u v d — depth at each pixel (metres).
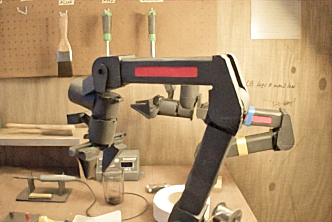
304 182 1.194
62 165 1.115
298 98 1.104
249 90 1.086
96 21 0.981
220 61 0.440
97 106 0.582
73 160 1.113
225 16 1.019
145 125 1.095
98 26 0.985
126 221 0.762
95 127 0.594
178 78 0.494
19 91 1.040
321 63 1.076
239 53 1.052
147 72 0.519
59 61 0.949
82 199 0.871
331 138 1.154
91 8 0.969
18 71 1.003
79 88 0.596
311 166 1.178
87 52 1.003
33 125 0.979
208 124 0.488
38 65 1.003
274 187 1.189
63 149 1.100
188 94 0.879
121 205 0.843
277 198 1.203
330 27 1.045
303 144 1.151
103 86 0.554
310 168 1.180
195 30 1.006
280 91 1.093
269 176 1.175
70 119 0.647
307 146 1.154
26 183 0.958
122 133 0.690
